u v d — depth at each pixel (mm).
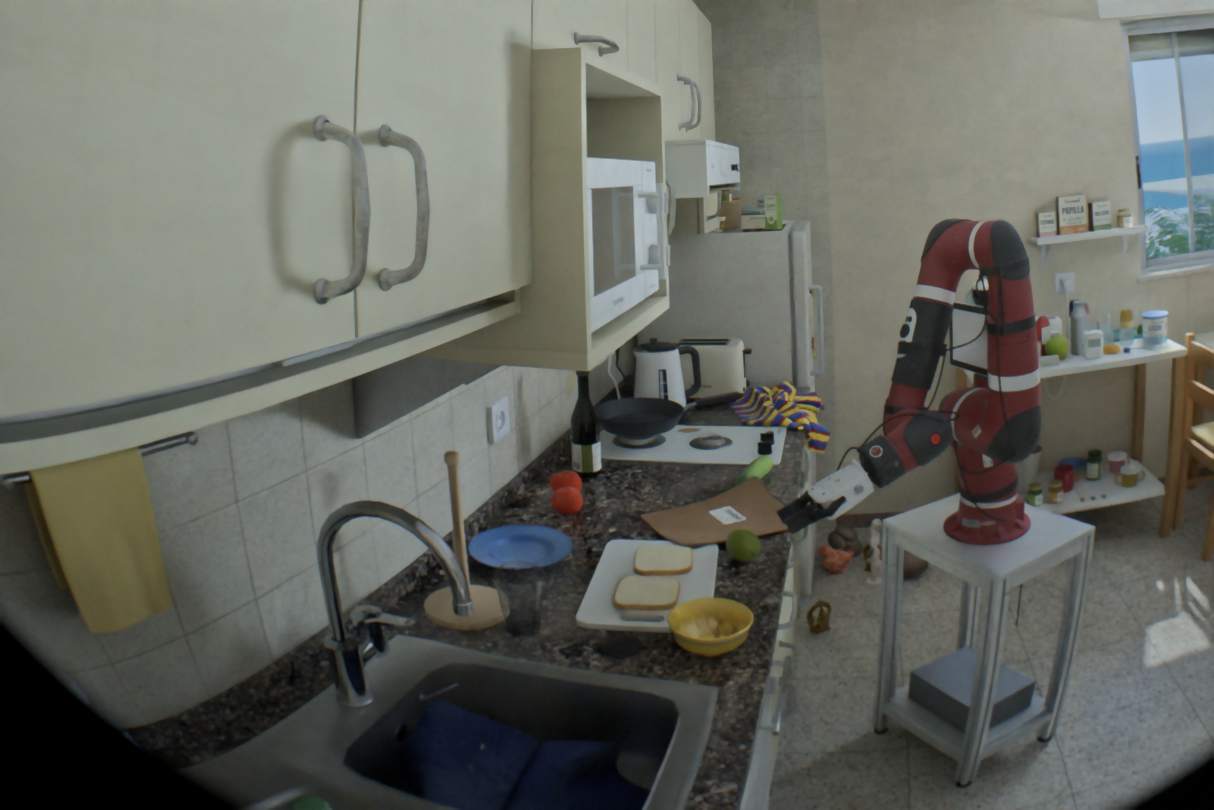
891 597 1493
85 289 316
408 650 808
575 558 1174
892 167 3158
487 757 629
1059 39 3130
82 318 309
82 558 406
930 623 1959
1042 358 2462
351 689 642
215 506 681
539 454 1648
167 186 392
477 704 771
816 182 3207
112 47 361
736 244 2497
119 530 471
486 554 1142
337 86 584
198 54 432
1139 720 1080
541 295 941
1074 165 3001
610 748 695
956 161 3110
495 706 770
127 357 334
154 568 490
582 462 1591
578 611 965
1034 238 2949
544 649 859
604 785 651
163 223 384
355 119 606
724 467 1644
